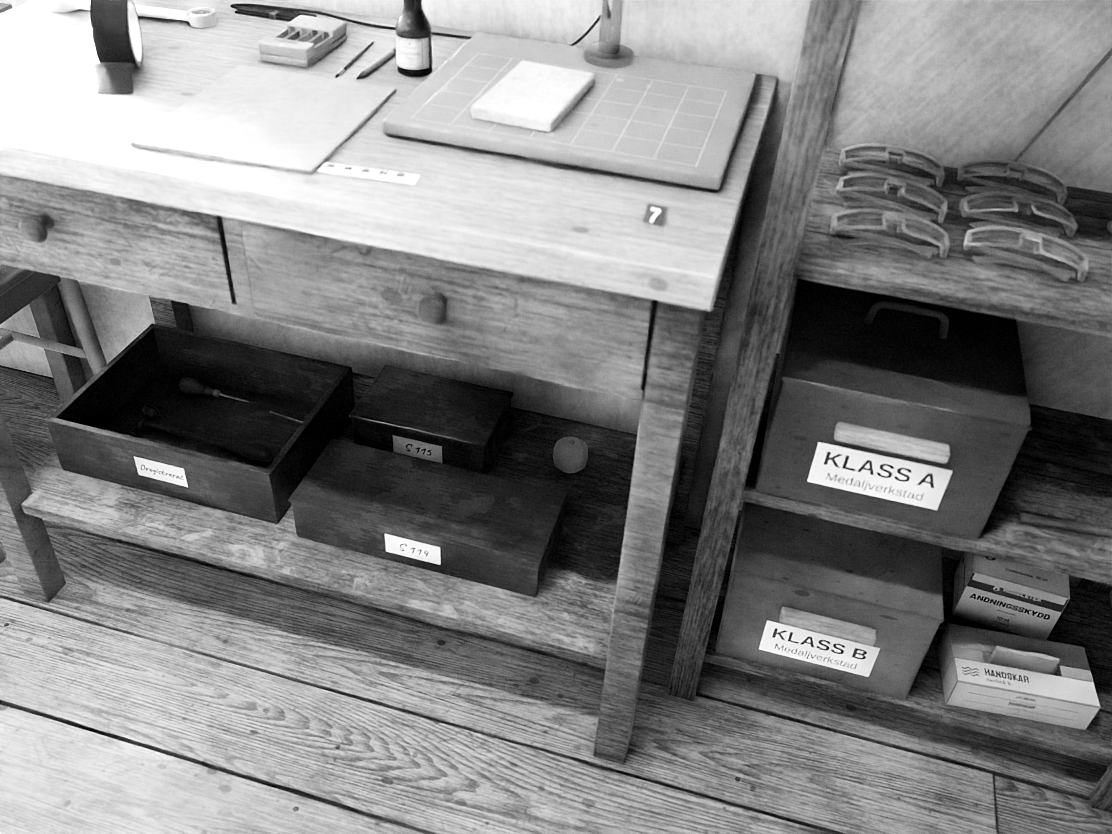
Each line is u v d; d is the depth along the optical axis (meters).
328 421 1.724
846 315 1.383
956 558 1.838
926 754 1.606
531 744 1.580
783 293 1.162
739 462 1.329
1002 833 1.504
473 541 1.493
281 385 1.835
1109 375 1.542
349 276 1.126
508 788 1.519
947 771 1.580
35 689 1.611
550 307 1.076
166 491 1.643
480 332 1.123
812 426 1.299
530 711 1.626
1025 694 1.511
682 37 1.416
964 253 1.200
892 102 1.390
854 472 1.323
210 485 1.602
